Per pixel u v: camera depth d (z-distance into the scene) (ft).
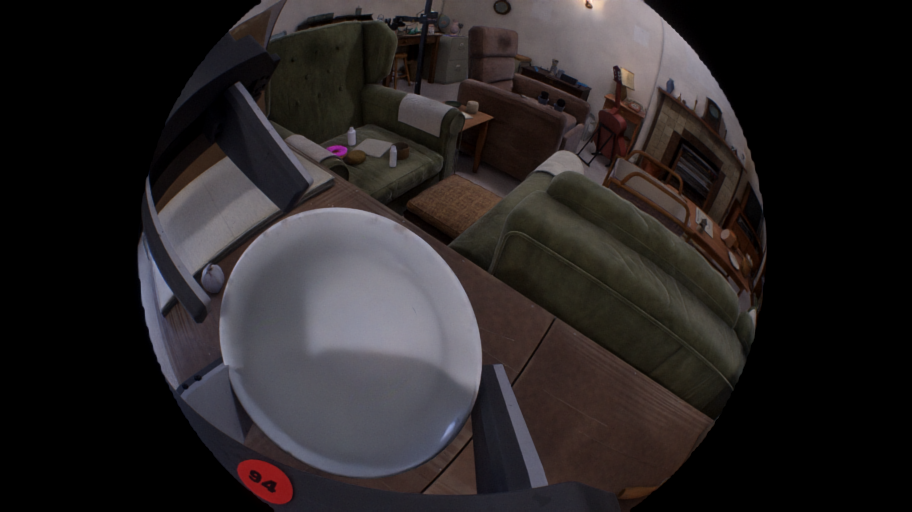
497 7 9.219
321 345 0.364
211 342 1.045
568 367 1.285
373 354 0.377
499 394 0.234
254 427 0.847
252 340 0.261
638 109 7.812
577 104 6.634
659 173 7.780
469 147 6.479
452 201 4.099
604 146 8.294
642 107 7.909
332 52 3.729
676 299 1.406
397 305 0.376
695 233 4.316
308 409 0.287
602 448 0.987
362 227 0.265
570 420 1.096
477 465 0.210
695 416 1.011
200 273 1.251
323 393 0.327
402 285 0.353
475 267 1.637
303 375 0.326
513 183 6.724
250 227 1.504
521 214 1.734
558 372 1.264
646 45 6.576
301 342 0.346
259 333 0.276
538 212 1.734
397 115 4.510
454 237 3.786
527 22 9.109
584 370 1.278
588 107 6.563
